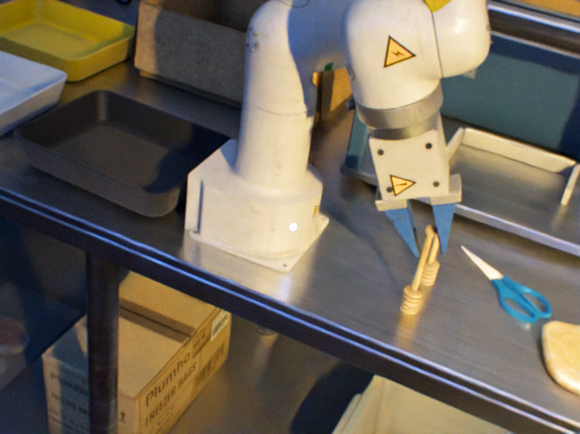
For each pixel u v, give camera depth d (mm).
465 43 641
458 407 810
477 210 1006
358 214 1012
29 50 1205
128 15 1475
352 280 897
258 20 791
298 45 789
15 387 1565
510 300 903
